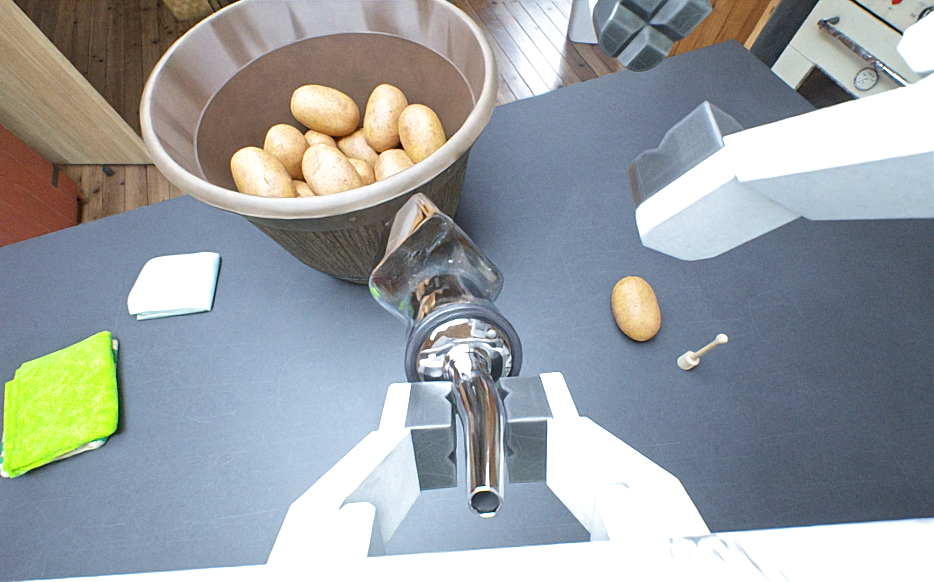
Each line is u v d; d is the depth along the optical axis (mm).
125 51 2263
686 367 593
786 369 599
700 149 58
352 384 595
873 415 568
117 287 673
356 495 68
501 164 789
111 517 520
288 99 602
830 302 648
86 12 2441
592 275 674
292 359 613
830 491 525
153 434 566
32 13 2442
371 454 74
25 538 510
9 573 494
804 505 518
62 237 720
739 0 1512
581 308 647
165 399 588
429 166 377
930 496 521
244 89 548
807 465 539
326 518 62
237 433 565
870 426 561
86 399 557
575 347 618
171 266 663
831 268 676
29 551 504
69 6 2473
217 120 518
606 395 584
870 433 557
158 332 636
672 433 559
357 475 69
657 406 576
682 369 600
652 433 560
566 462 78
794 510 516
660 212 62
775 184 50
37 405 554
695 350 613
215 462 548
